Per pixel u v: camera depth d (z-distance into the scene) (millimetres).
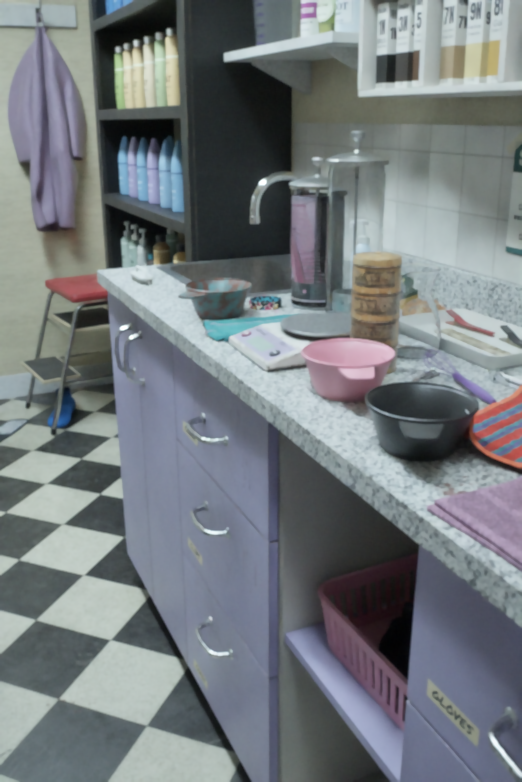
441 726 795
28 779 1555
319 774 1375
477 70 1164
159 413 1657
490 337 1313
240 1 1898
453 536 697
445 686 777
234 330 1339
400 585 1308
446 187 1491
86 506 2679
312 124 1939
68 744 1647
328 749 1363
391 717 1048
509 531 682
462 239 1470
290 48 1586
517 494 750
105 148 2865
